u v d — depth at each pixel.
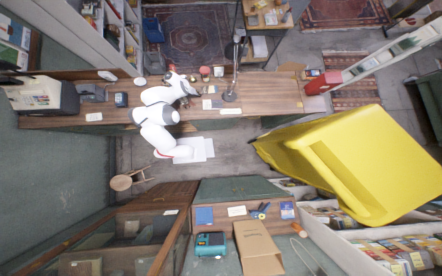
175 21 2.160
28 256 0.862
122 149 1.823
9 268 0.777
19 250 0.882
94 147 1.513
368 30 2.261
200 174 1.805
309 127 0.833
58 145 1.167
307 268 0.662
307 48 2.167
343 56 2.161
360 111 0.620
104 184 1.591
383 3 2.355
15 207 0.885
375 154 0.587
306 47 2.169
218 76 1.039
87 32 1.183
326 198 1.386
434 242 0.622
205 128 1.590
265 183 1.329
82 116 0.956
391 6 2.293
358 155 0.586
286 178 1.756
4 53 0.890
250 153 1.872
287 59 2.123
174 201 1.073
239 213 0.924
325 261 0.693
